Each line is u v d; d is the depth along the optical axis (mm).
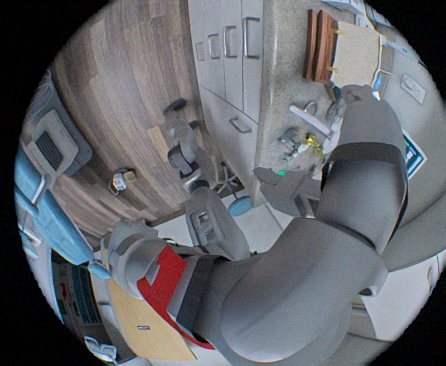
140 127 817
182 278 56
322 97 261
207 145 1302
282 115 263
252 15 116
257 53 191
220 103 518
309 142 363
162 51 476
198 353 651
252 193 544
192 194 499
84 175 709
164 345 573
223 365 530
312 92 238
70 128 372
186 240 1646
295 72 183
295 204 77
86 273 1377
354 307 608
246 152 487
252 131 379
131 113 694
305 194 71
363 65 82
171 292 50
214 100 572
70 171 548
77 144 495
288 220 1472
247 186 639
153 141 972
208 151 1367
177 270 60
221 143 779
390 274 164
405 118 167
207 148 1331
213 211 379
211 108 676
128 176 999
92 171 756
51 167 228
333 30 73
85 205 884
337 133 171
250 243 1619
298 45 133
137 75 517
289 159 418
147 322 751
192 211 392
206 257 59
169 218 1833
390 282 152
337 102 257
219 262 59
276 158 385
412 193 215
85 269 1420
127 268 64
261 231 1709
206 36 307
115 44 232
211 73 452
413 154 141
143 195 1340
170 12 241
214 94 536
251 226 1757
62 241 255
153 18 227
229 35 214
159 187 1389
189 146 466
